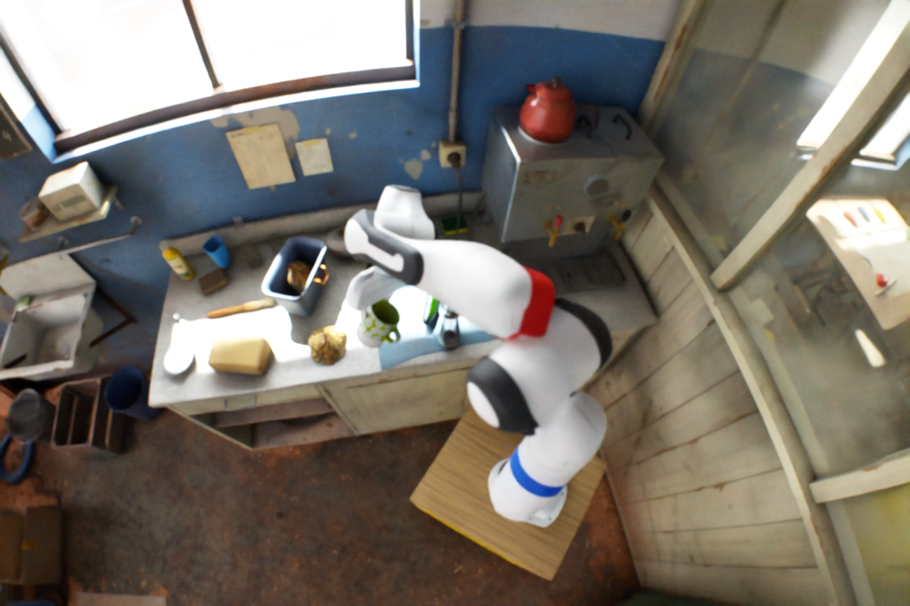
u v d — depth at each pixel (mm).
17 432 1324
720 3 815
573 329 503
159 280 1280
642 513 1429
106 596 1187
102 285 1200
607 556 1540
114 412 1588
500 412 462
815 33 891
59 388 1656
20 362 1033
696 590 1074
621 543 1571
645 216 1204
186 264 1104
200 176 980
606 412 1675
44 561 1104
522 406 462
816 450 732
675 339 1150
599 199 1053
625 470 1547
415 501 990
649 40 913
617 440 1598
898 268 1428
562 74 983
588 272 1252
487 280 499
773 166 1489
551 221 1093
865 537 1128
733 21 865
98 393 1494
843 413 1950
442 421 1837
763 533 805
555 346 488
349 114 960
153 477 1533
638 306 1216
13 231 850
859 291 1305
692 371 1083
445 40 841
